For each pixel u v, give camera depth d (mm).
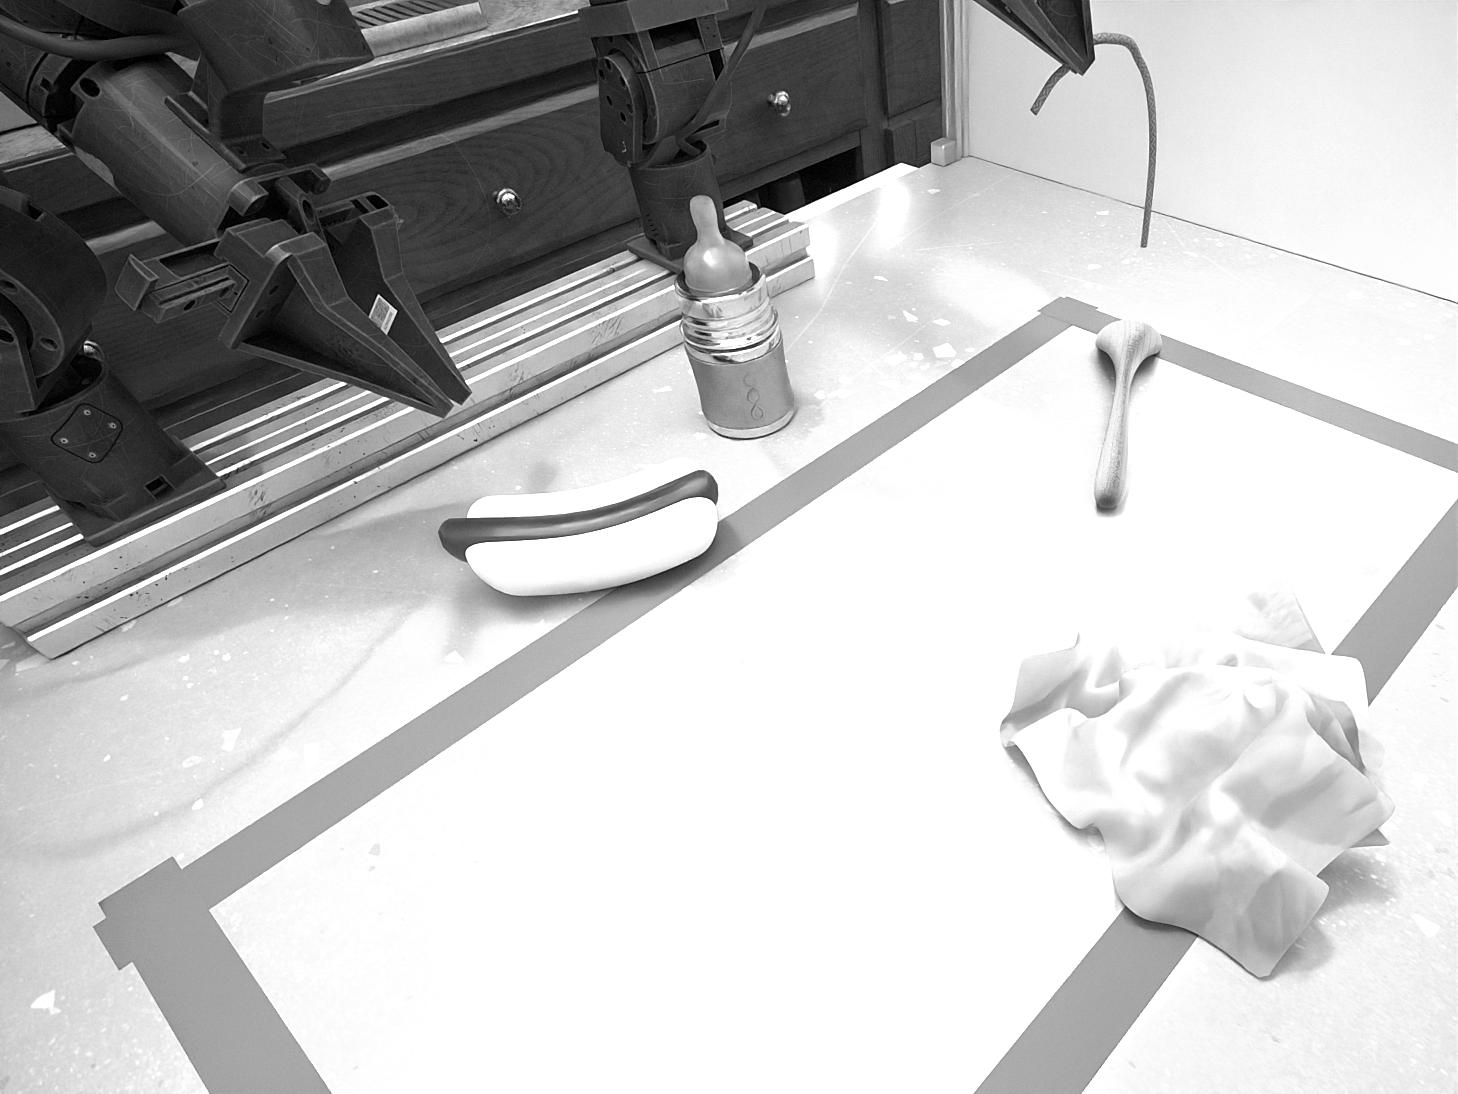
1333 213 675
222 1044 328
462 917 359
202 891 368
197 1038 329
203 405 948
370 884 369
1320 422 565
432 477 547
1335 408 574
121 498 447
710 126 592
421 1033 329
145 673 447
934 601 469
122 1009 337
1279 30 624
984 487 529
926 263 716
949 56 789
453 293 1078
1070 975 338
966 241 740
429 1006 335
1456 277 647
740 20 1164
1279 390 588
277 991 340
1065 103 761
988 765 401
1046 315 658
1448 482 523
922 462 546
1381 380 594
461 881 369
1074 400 586
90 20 317
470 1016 333
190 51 345
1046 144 796
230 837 385
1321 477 529
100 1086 319
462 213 1023
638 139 556
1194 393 589
